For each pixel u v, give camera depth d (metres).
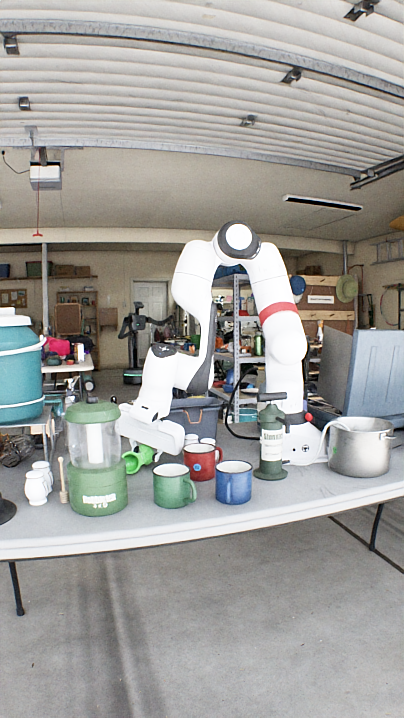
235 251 1.076
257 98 1.874
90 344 5.228
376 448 1.015
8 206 5.104
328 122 2.107
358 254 8.197
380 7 1.099
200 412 1.326
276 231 7.444
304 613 1.489
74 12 1.163
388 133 2.177
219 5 1.172
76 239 6.754
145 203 5.468
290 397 1.175
